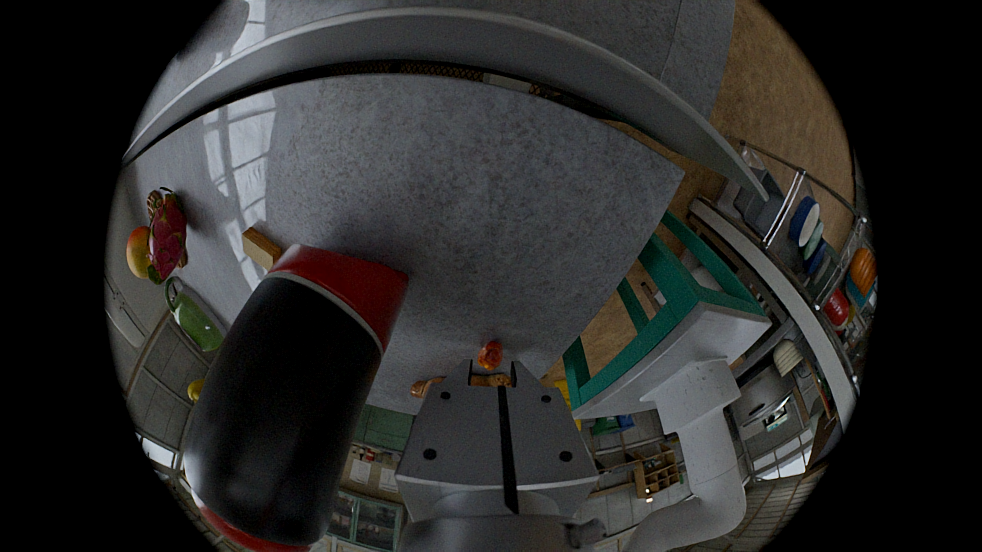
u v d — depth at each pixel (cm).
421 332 23.6
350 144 11.4
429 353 26.4
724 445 14.1
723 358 22.9
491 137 11.6
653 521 14.4
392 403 42.1
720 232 75.7
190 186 9.7
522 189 13.6
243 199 12.6
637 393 28.0
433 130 11.3
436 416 10.5
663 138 10.2
